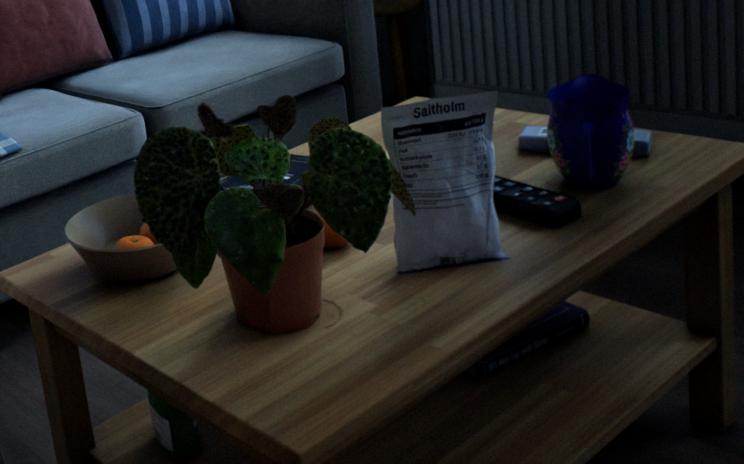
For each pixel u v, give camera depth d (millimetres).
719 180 1184
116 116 1925
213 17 2483
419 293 1011
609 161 1168
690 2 1987
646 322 1348
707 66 1997
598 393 1210
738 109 1967
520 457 1117
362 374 881
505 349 1293
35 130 1871
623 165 1176
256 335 980
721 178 1187
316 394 862
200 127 2020
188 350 973
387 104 2905
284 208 924
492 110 1031
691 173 1194
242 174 965
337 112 2311
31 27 2187
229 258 930
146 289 1124
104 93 2134
